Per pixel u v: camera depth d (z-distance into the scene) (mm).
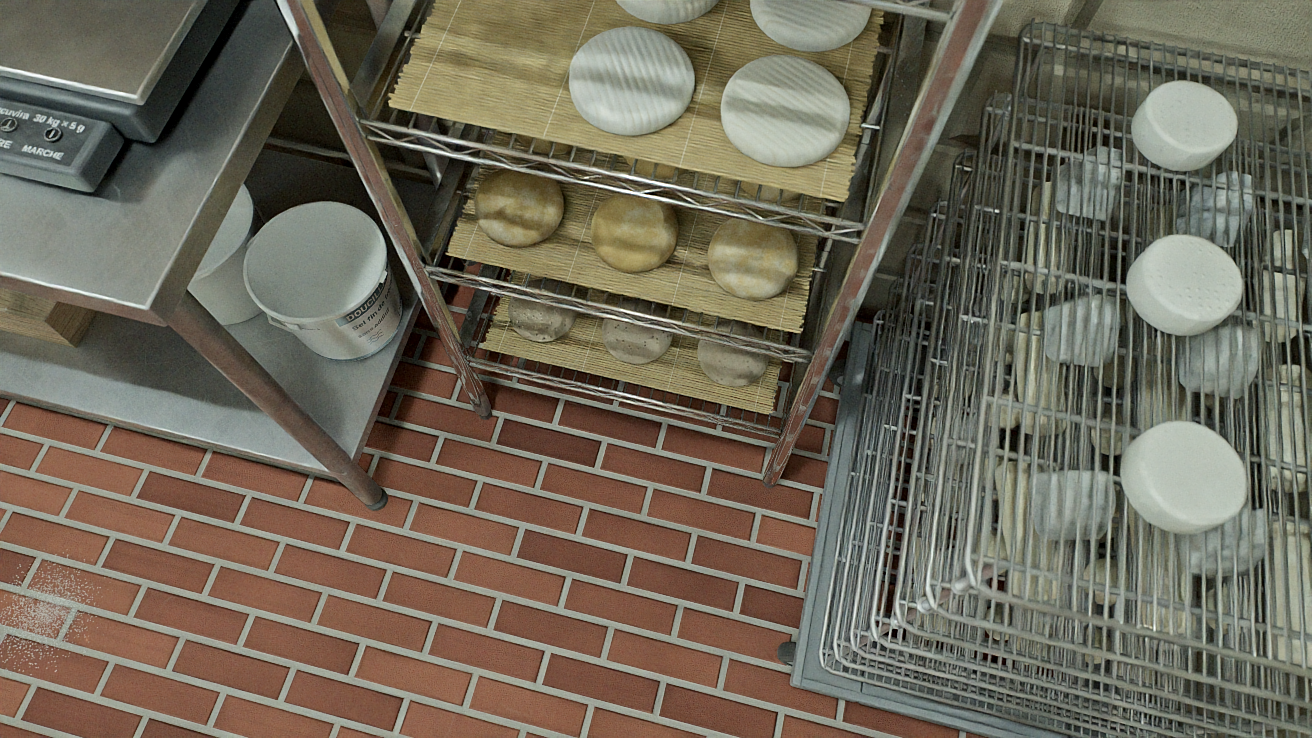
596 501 1666
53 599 1582
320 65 846
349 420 1494
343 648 1553
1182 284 769
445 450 1704
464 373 1516
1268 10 1000
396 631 1566
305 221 1430
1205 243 789
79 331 1540
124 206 882
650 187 1257
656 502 1667
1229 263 780
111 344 1547
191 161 906
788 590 1602
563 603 1589
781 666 1549
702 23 987
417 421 1728
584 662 1548
